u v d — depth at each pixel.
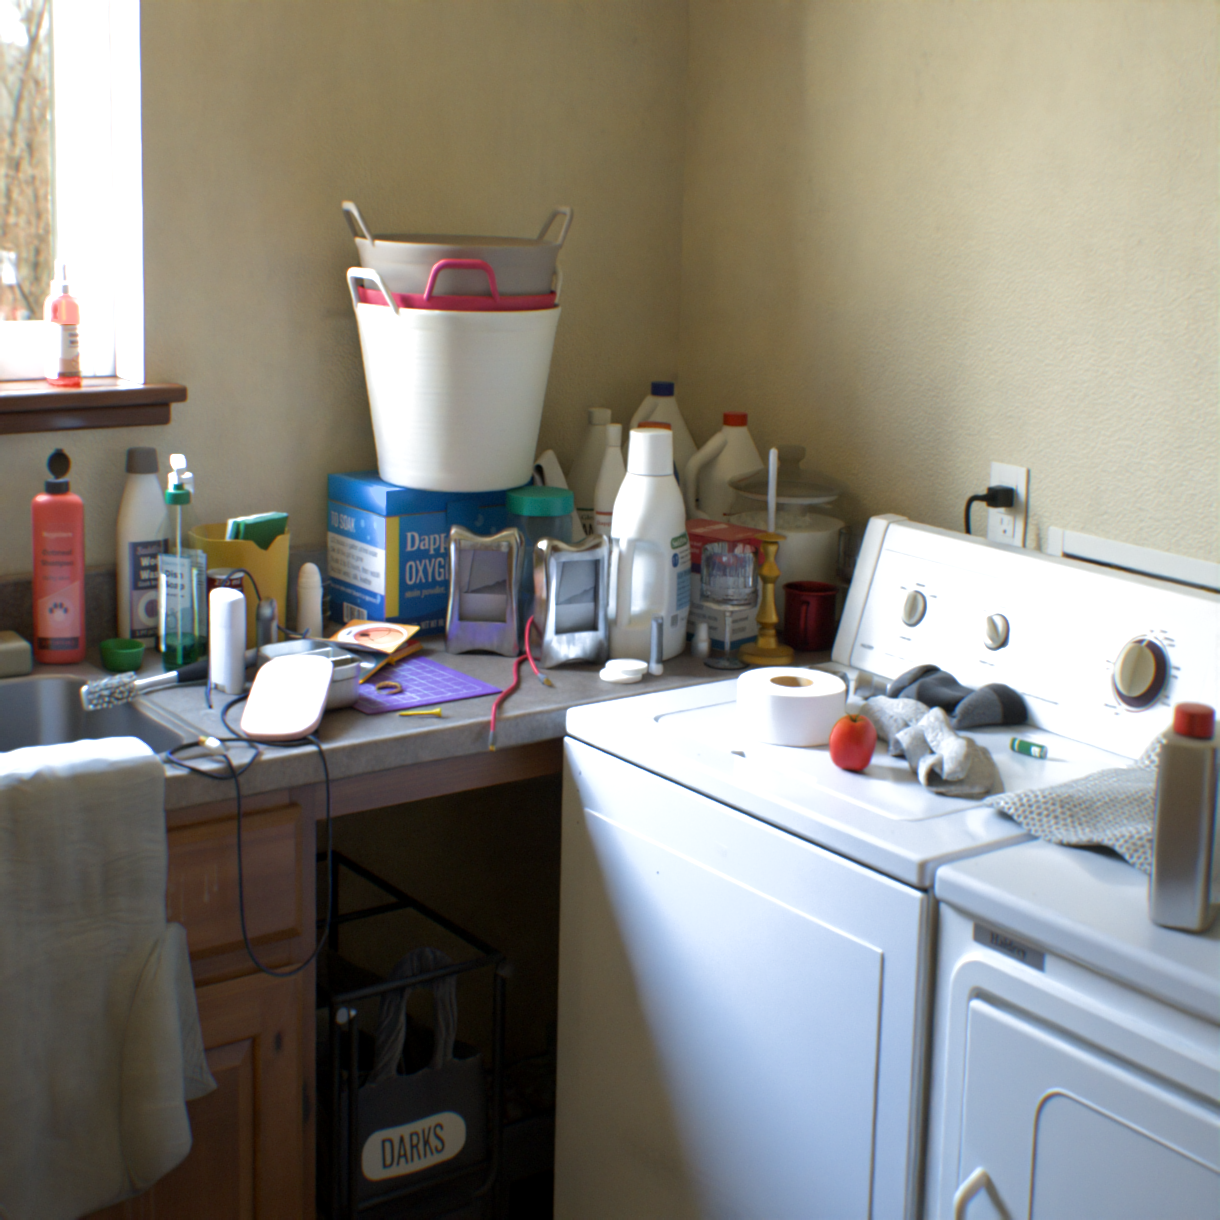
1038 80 2.869
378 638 2.946
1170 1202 1.916
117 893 2.347
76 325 2.899
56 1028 2.324
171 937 2.399
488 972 3.517
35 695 2.781
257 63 3.001
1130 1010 1.969
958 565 2.850
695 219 3.512
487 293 2.935
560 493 3.051
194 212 2.974
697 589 3.079
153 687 2.751
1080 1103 1.998
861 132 3.165
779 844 2.359
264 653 2.745
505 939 3.529
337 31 3.075
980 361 3.000
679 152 3.514
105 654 2.819
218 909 2.452
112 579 2.955
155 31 2.897
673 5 3.460
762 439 3.414
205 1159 2.492
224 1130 2.502
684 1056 2.537
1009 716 2.678
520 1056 3.588
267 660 2.698
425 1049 2.923
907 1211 2.235
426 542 3.056
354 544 3.080
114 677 2.634
